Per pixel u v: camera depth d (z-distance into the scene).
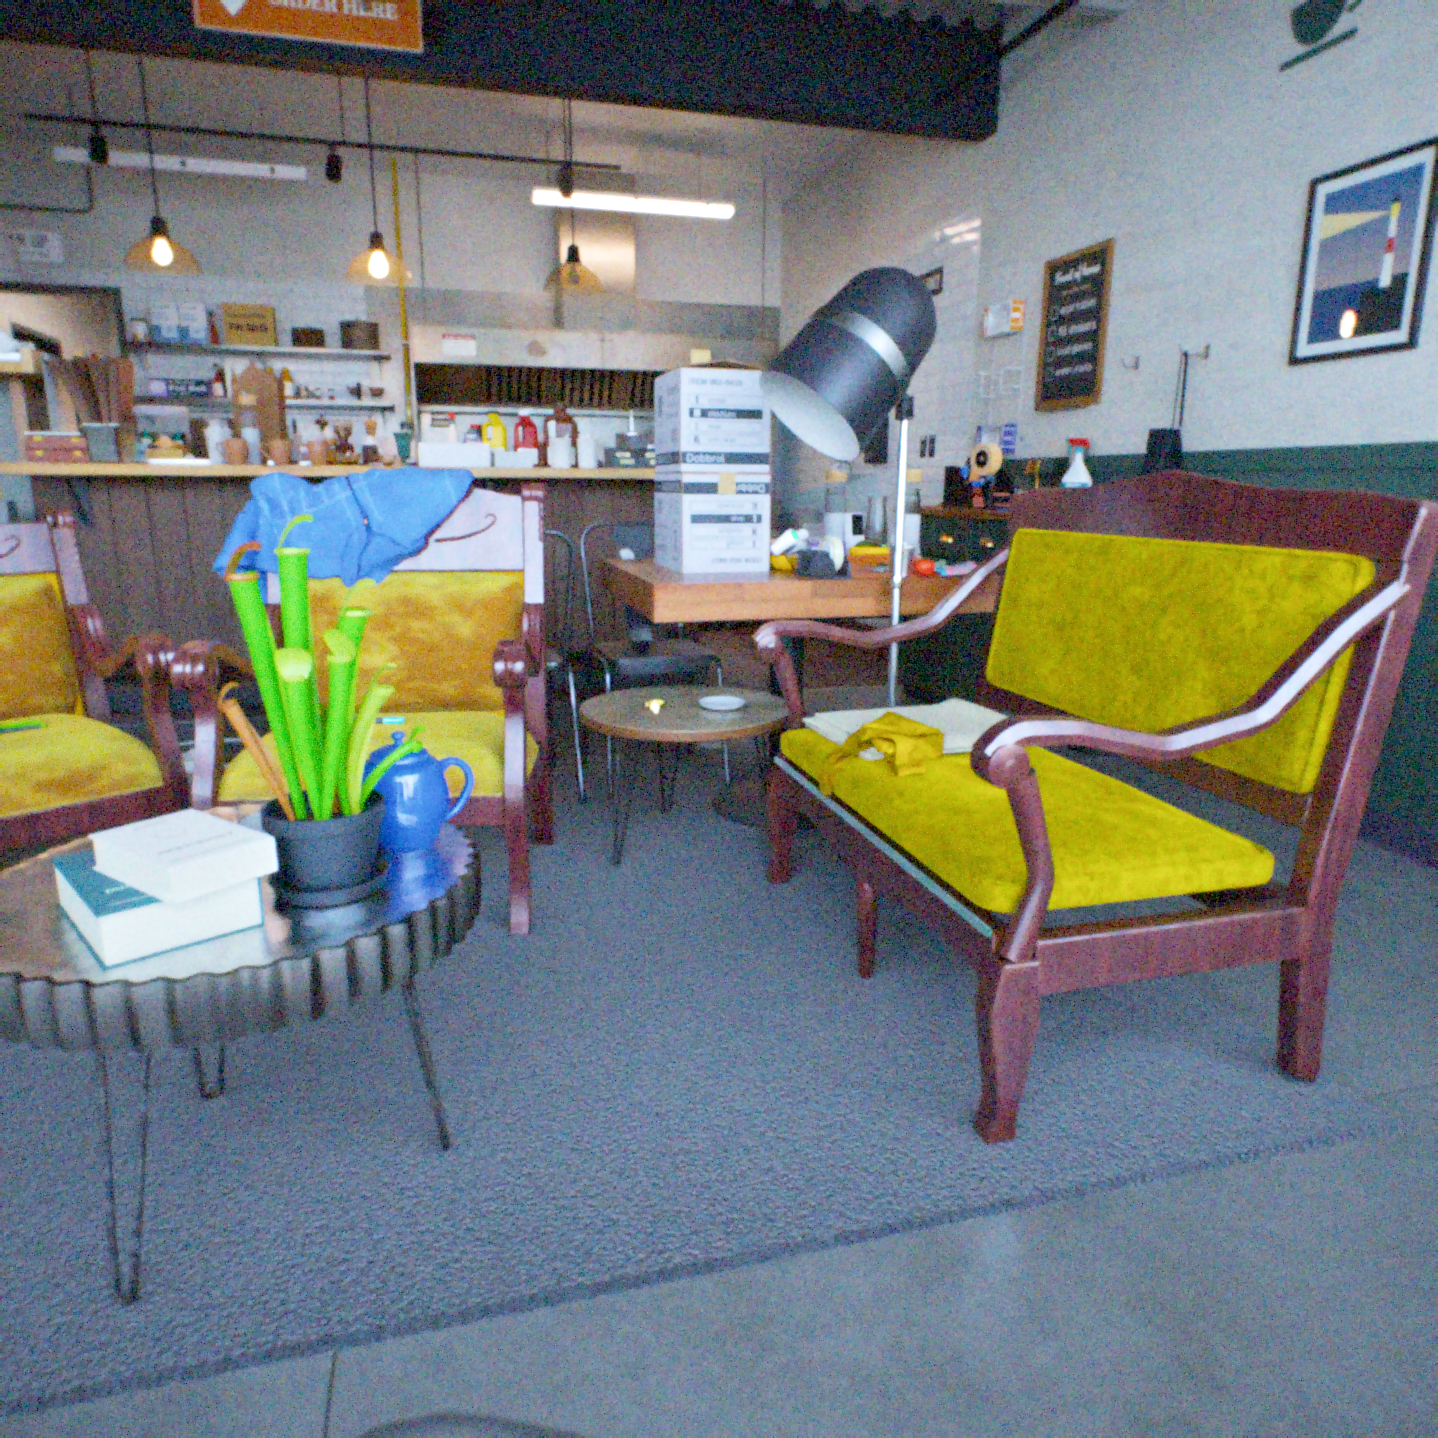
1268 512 1.748
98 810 2.153
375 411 6.896
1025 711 2.396
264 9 3.715
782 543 2.791
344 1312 1.222
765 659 2.394
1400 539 1.505
